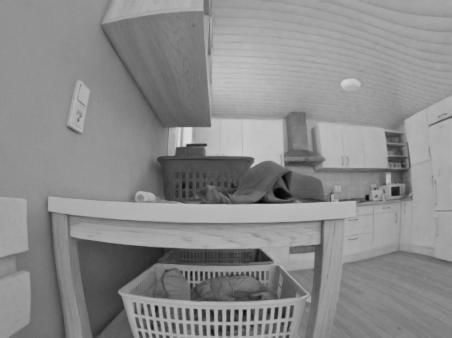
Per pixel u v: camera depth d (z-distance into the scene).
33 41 0.302
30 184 0.341
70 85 0.470
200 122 1.466
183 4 0.558
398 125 3.970
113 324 0.569
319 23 1.704
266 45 2.135
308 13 1.599
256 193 0.489
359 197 3.865
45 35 0.328
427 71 1.976
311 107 3.587
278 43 2.087
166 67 0.848
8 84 0.265
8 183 0.278
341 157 3.607
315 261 0.431
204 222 0.397
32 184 0.348
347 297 1.855
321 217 0.402
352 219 3.234
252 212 0.401
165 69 0.862
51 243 0.395
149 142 1.230
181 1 0.560
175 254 1.094
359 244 3.177
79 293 0.393
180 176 1.231
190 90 1.046
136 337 0.427
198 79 0.950
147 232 0.409
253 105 3.609
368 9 1.357
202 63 0.832
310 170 3.914
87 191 0.592
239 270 0.747
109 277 0.678
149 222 0.412
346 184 3.894
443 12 1.284
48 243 0.384
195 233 0.412
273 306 0.434
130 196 0.947
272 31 1.911
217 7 1.626
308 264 3.188
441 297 1.386
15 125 0.291
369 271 2.531
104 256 0.665
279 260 3.129
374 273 2.390
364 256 3.210
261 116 4.024
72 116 0.481
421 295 1.446
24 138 0.319
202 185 1.232
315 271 0.425
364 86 2.714
